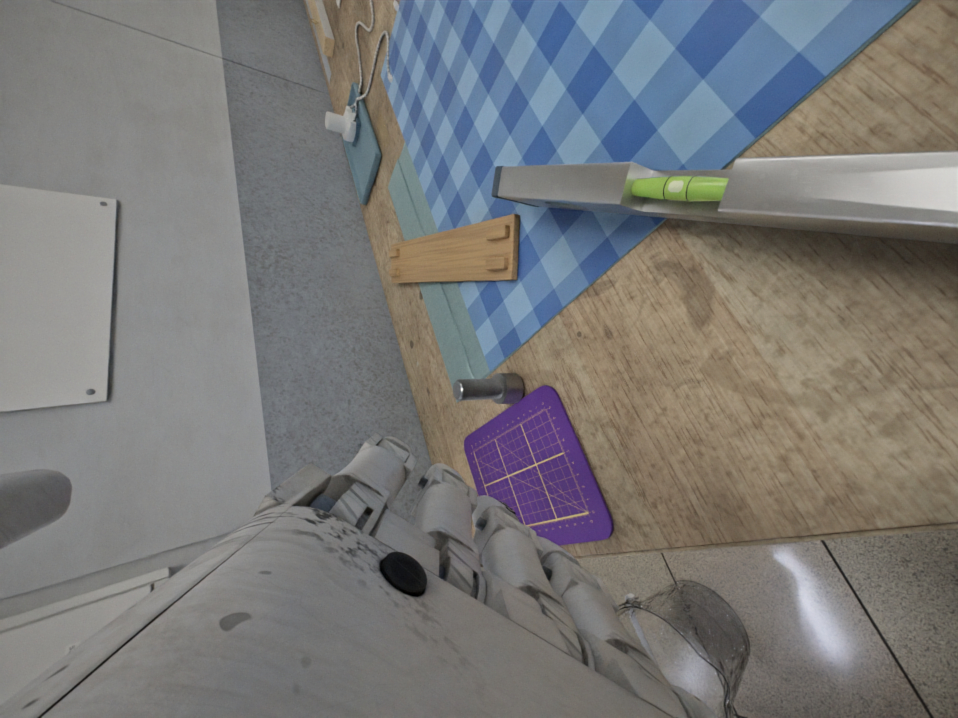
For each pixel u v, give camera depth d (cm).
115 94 57.2
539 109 30.6
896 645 74.3
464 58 38.9
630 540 26.4
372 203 65.1
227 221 56.3
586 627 7.3
